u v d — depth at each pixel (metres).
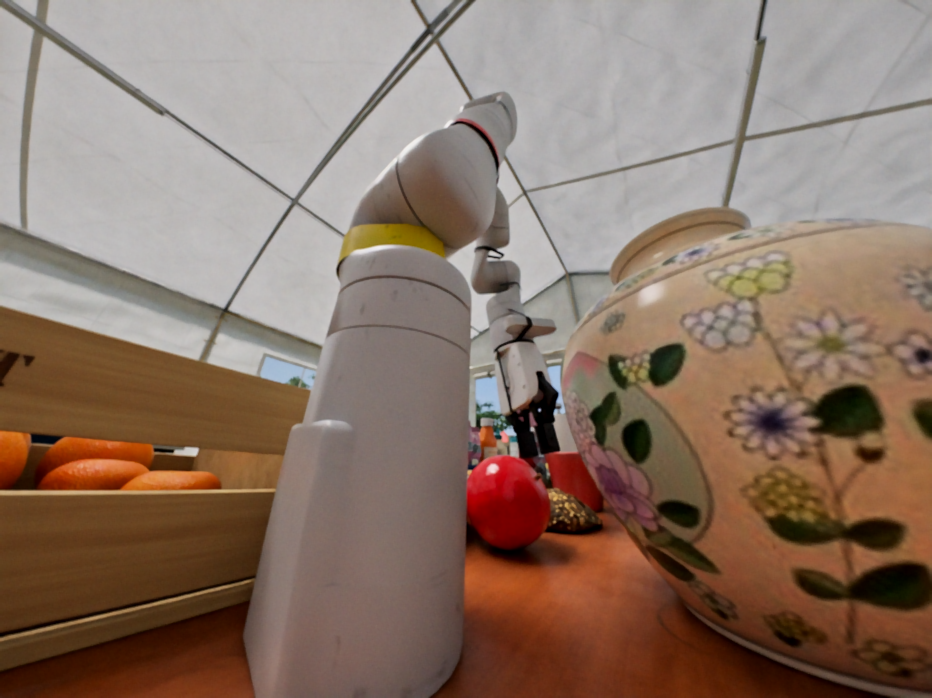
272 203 2.028
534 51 1.421
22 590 0.066
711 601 0.097
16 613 0.064
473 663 0.091
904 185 1.247
